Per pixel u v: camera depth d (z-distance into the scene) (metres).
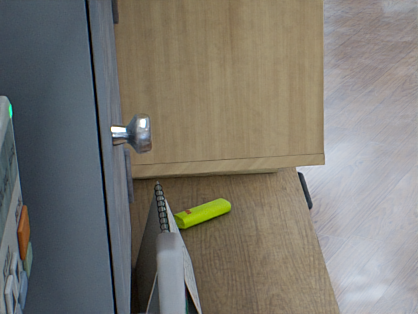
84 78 0.705
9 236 0.633
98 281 0.767
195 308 1.351
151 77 0.973
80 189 0.736
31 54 0.693
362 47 4.746
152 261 1.325
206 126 1.001
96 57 0.701
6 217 0.622
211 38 0.967
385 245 3.165
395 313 2.840
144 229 1.537
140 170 1.008
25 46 0.690
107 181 0.738
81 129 0.719
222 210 1.570
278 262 1.457
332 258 3.095
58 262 0.756
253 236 1.521
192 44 0.967
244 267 1.445
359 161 3.685
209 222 1.557
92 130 0.720
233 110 0.998
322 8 0.972
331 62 4.570
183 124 0.996
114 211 0.748
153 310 1.347
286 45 0.981
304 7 0.969
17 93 0.702
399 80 4.384
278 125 1.012
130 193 0.957
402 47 4.750
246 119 1.004
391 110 4.097
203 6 0.954
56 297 0.767
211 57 0.974
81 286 0.766
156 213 1.359
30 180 0.728
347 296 2.913
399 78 4.405
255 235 1.524
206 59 0.974
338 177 3.572
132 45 0.958
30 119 0.710
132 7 0.944
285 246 1.496
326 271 1.437
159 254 1.107
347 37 4.868
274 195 1.636
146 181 1.676
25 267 0.680
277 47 0.981
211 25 0.962
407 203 3.407
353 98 4.204
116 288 0.773
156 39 0.959
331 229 3.250
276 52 0.982
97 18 0.691
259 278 1.420
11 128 0.665
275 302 1.368
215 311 1.348
